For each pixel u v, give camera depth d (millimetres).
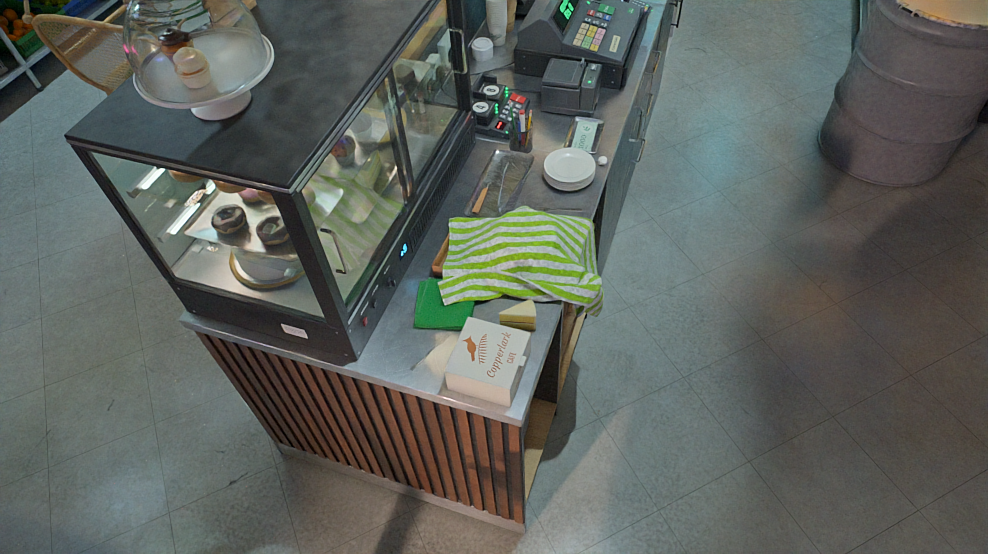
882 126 3102
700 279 2989
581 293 1816
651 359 2738
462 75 2052
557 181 2080
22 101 4125
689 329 2822
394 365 1732
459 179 2171
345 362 1745
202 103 1265
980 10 2741
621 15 2519
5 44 3924
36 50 4130
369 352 1761
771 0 4442
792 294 2912
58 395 2772
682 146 3564
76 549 2366
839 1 4390
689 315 2868
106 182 1484
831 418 2536
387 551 2305
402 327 1807
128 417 2689
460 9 1877
